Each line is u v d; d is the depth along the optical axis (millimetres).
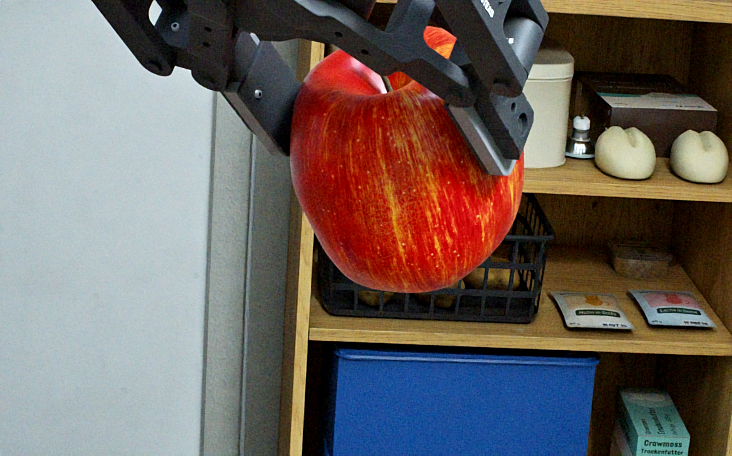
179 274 2001
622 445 2494
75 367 2023
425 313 2304
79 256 1987
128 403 2039
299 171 559
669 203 2674
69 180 1963
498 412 2344
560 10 2164
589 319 2314
